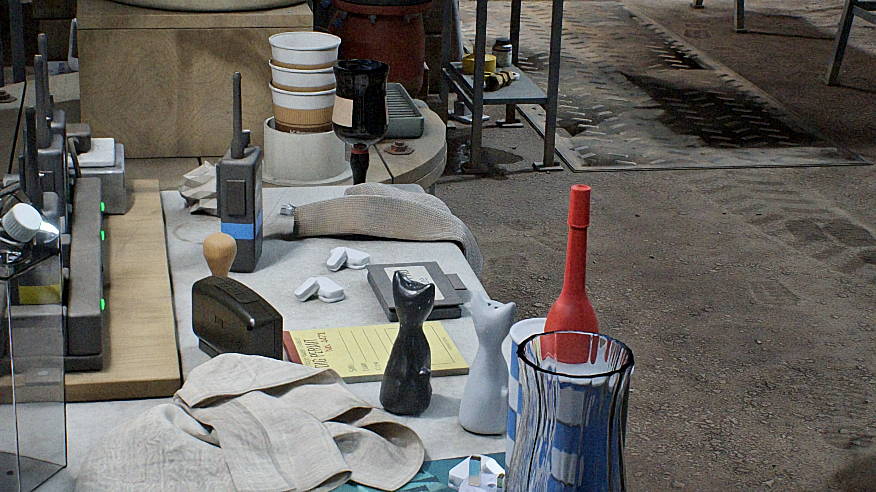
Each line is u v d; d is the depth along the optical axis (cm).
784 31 634.0
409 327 126.3
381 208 166.4
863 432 294.1
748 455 283.7
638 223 403.1
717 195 427.4
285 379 127.6
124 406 127.5
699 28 634.3
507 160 452.0
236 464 115.5
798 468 279.7
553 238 390.3
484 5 425.2
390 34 450.9
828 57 592.2
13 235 107.4
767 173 448.5
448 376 135.0
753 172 448.9
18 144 209.4
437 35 516.0
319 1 506.5
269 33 202.7
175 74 202.1
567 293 97.7
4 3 616.7
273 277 155.6
